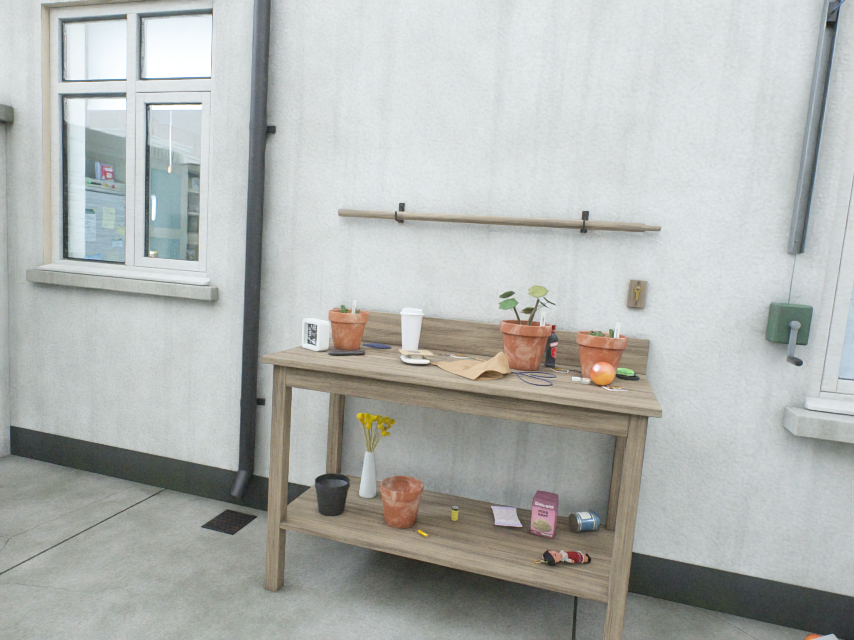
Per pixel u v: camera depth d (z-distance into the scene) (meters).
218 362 2.608
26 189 2.847
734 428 2.001
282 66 2.377
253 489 2.613
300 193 2.407
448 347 2.251
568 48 2.044
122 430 2.812
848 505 1.920
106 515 2.459
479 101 2.153
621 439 2.040
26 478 2.766
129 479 2.823
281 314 2.489
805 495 1.956
